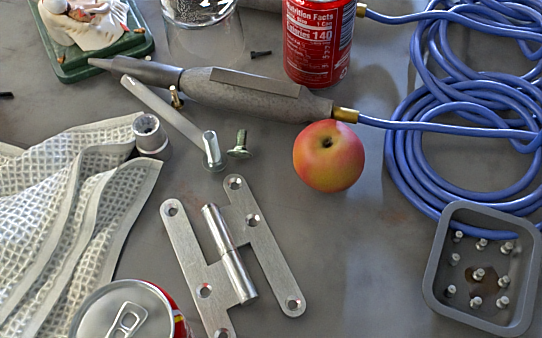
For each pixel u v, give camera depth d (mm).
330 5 448
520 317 404
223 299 432
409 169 495
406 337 418
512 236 447
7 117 537
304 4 450
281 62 565
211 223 456
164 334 311
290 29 485
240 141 492
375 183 488
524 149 485
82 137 513
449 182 487
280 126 523
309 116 503
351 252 455
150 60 540
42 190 467
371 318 426
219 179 494
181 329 317
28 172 484
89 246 455
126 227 467
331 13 453
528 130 513
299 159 452
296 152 456
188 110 536
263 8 588
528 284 414
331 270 447
